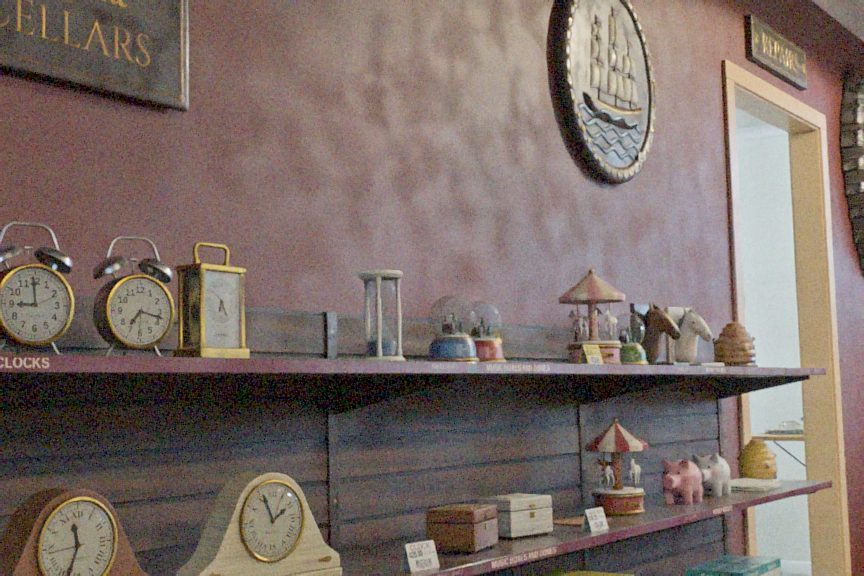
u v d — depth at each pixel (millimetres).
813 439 4346
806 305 4391
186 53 1796
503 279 2536
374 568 1796
